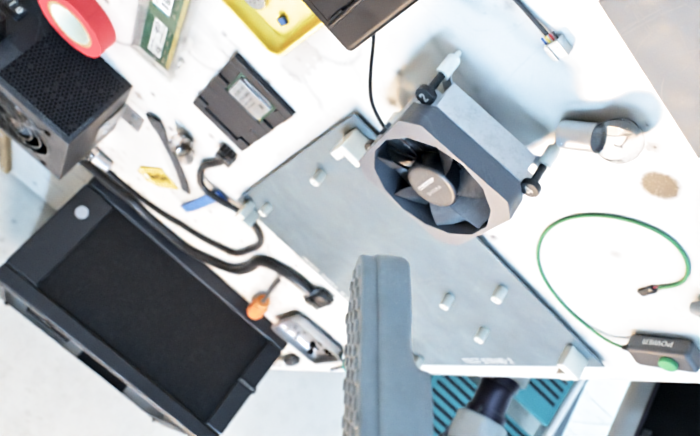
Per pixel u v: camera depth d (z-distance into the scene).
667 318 0.435
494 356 0.621
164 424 1.185
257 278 0.881
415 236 0.536
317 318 0.861
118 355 0.892
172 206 0.860
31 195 1.298
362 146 0.466
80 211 0.902
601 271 0.438
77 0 0.552
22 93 0.598
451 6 0.343
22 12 0.607
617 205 0.383
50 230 0.883
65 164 0.680
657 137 0.330
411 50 0.385
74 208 0.902
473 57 0.361
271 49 0.444
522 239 0.463
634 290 0.433
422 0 0.352
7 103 0.644
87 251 0.902
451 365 0.700
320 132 0.511
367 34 0.270
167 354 0.924
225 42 0.493
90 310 0.889
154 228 0.947
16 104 0.608
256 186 0.644
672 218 0.365
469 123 0.348
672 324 0.437
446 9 0.347
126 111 0.703
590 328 0.494
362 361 0.121
